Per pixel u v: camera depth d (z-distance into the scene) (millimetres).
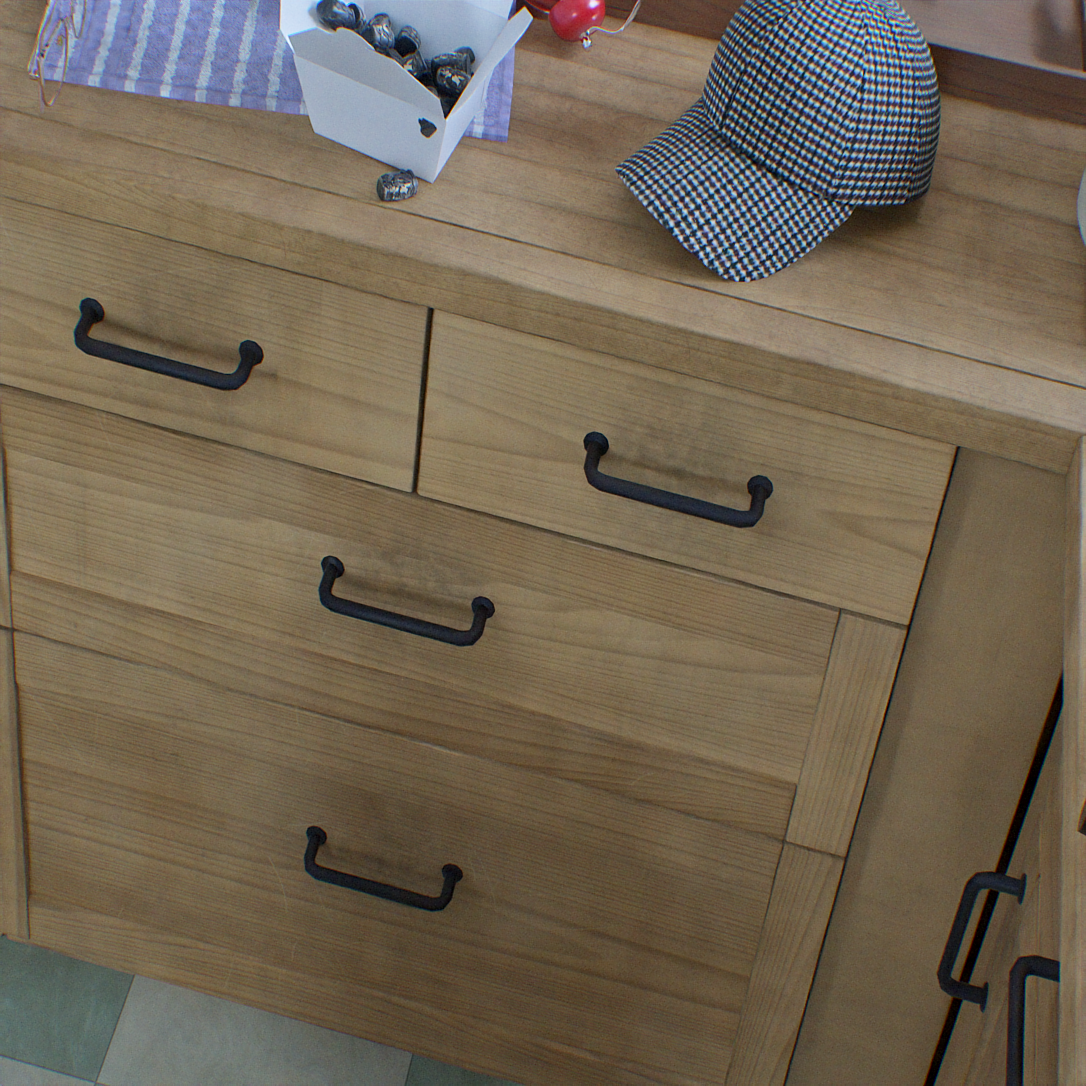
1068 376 1568
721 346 1551
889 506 1630
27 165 1584
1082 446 1519
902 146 1600
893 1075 2030
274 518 1761
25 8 1699
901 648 1706
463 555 1743
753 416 1608
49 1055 2184
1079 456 1515
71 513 1813
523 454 1672
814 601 1703
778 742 1799
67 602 1864
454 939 2022
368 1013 2099
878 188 1604
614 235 1607
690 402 1612
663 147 1595
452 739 1864
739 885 1904
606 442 1647
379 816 1947
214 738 1933
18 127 1599
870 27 1571
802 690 1761
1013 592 1681
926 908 1896
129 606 1854
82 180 1582
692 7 1783
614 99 1722
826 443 1609
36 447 1770
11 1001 2219
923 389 1539
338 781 1932
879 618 1700
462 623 1794
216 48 1689
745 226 1578
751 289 1586
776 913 1905
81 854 2061
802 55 1549
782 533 1665
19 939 2262
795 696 1766
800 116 1557
